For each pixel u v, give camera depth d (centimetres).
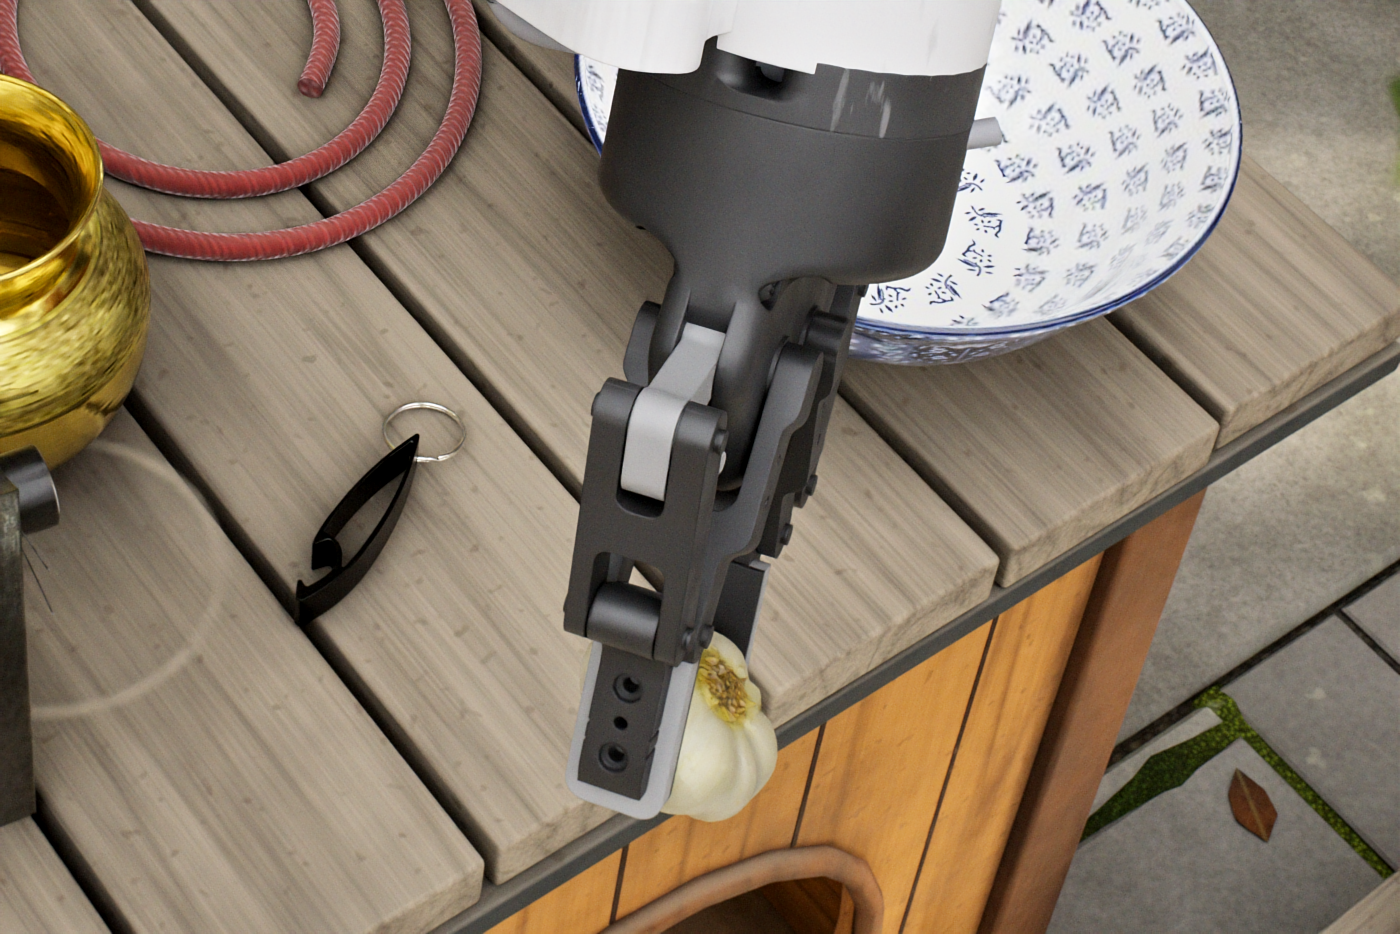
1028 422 98.3
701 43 59.3
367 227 101.2
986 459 97.0
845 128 62.2
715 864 108.2
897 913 123.1
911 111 62.6
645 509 61.9
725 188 62.7
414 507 93.8
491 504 94.1
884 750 111.5
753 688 69.7
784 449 65.6
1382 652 172.2
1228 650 170.9
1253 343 101.5
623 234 102.6
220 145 104.0
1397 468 181.3
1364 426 183.4
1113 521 98.1
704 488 61.1
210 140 104.1
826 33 61.6
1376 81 205.0
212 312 98.7
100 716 87.6
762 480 64.7
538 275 101.0
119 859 84.4
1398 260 193.4
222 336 98.0
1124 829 162.1
